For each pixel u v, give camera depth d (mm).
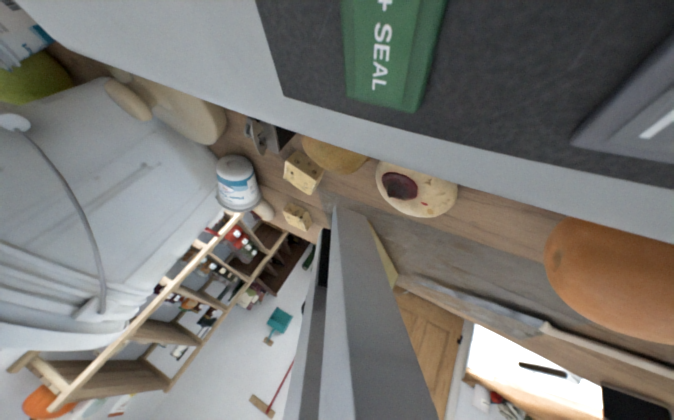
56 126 281
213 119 252
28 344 248
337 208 105
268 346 2782
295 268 3261
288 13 64
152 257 328
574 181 63
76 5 110
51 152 269
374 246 92
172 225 338
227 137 308
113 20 105
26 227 247
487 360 1152
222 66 92
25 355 1465
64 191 265
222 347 2814
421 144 75
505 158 66
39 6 125
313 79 75
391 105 65
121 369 1861
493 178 73
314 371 72
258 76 87
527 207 173
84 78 385
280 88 86
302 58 72
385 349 55
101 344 312
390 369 52
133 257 307
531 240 195
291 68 76
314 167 252
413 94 60
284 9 64
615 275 114
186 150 338
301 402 66
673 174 54
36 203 253
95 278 279
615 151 51
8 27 279
